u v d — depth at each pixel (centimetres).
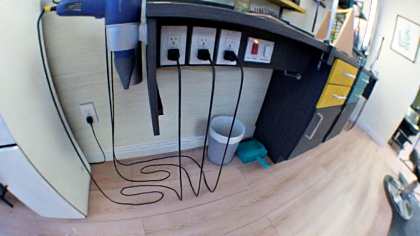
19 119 24.1
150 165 91.0
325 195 79.6
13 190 26.2
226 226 66.0
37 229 36.4
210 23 41.5
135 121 80.8
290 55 59.2
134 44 29.9
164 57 41.5
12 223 27.9
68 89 55.1
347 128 157.8
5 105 17.8
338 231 56.1
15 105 22.2
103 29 47.9
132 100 73.0
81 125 68.4
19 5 13.9
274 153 101.8
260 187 86.5
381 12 84.6
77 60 50.1
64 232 43.8
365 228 51.0
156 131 42.3
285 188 86.0
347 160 108.1
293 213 71.3
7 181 23.2
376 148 126.9
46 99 40.2
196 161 99.2
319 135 92.0
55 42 40.3
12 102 20.8
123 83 34.0
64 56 46.0
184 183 84.9
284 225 65.6
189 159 99.9
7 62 16.7
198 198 78.2
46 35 36.2
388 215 50.7
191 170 93.0
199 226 65.1
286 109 87.2
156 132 42.5
